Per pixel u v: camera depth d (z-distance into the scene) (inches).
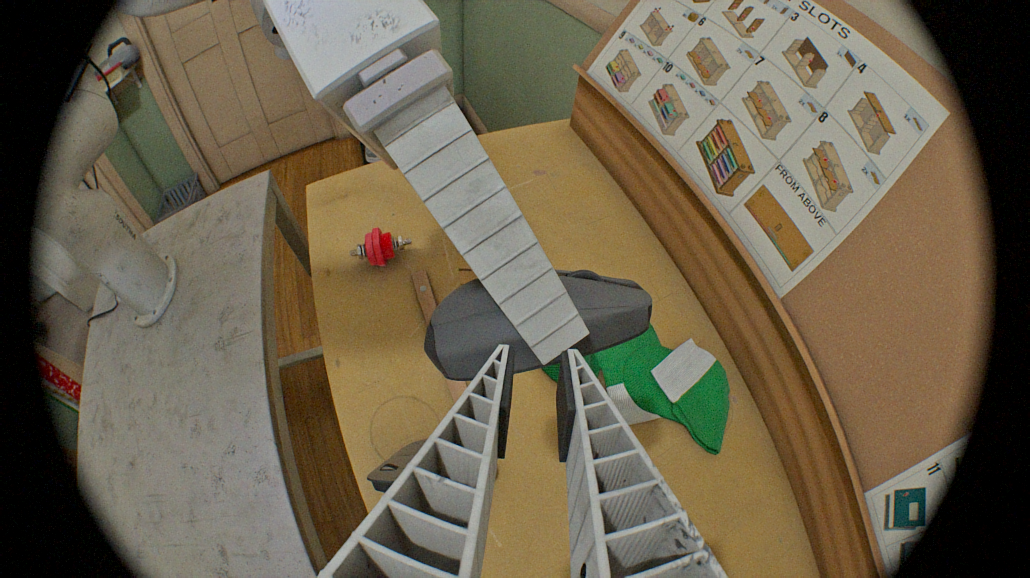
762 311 13.35
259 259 15.44
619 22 17.41
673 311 17.17
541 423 14.18
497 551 11.29
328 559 31.50
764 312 13.24
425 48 3.86
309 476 37.28
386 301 16.56
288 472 11.29
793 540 10.52
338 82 3.38
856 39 7.24
